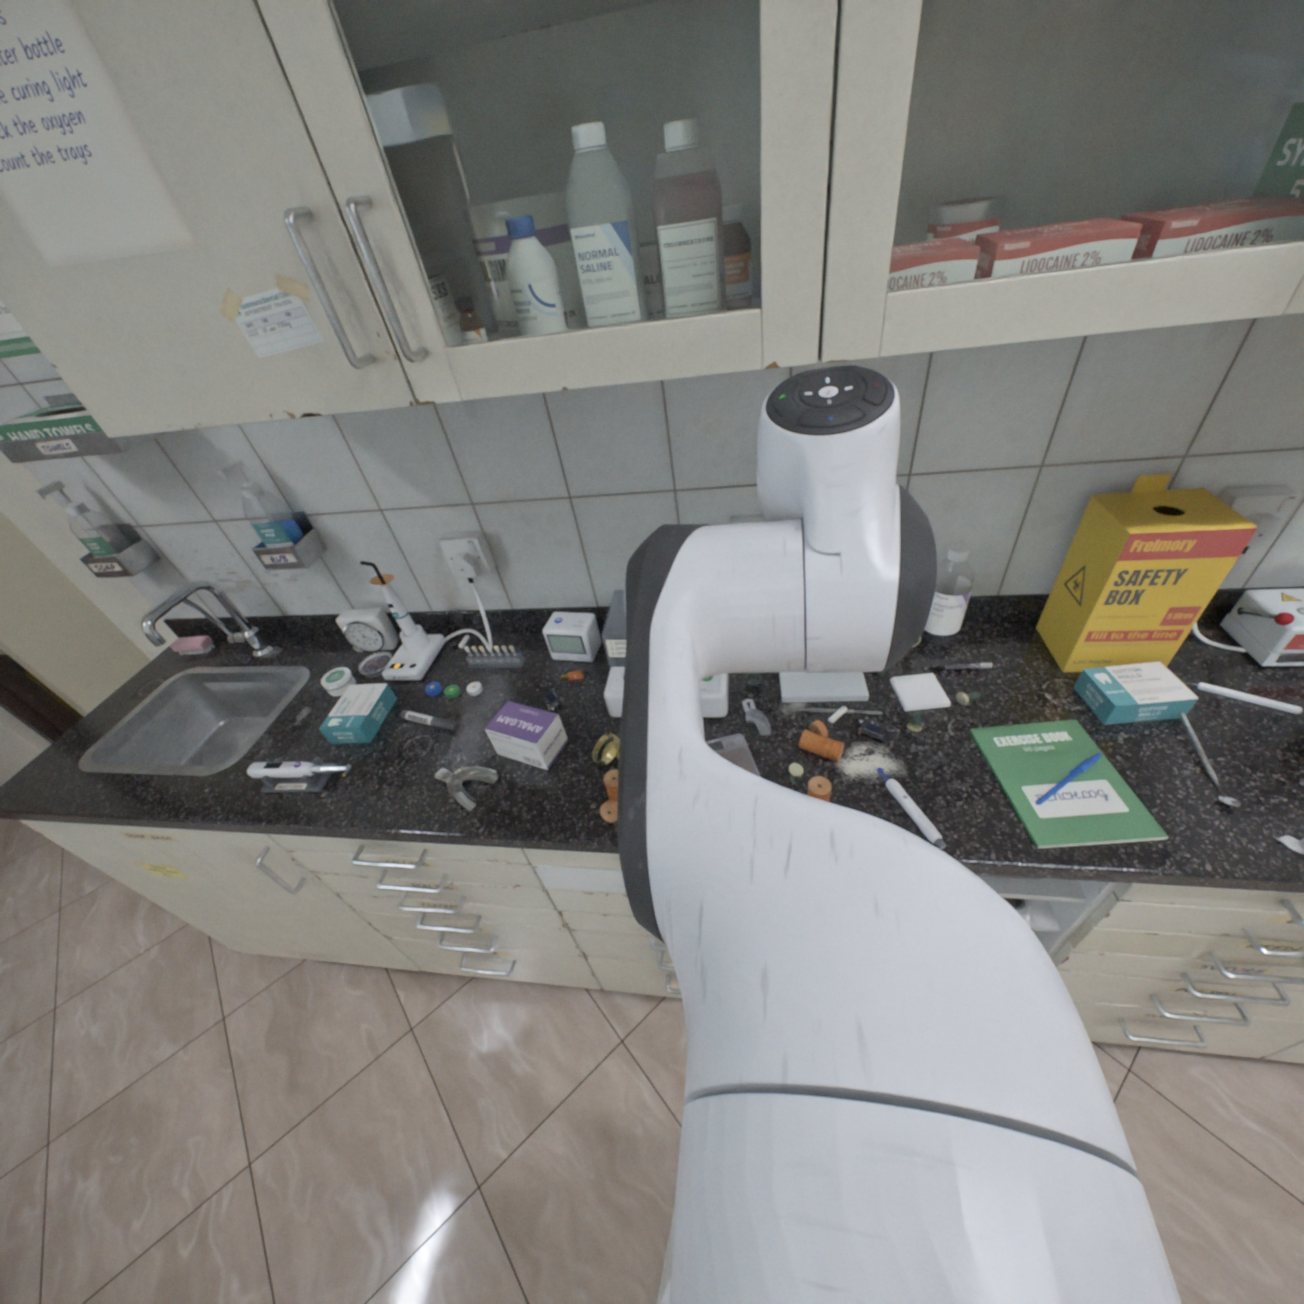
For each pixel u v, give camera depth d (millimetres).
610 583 1161
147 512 1193
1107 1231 103
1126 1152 121
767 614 304
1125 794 781
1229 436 828
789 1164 114
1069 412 834
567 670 1151
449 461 1020
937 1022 123
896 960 134
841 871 157
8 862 2078
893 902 147
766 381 859
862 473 293
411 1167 1256
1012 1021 125
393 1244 1165
